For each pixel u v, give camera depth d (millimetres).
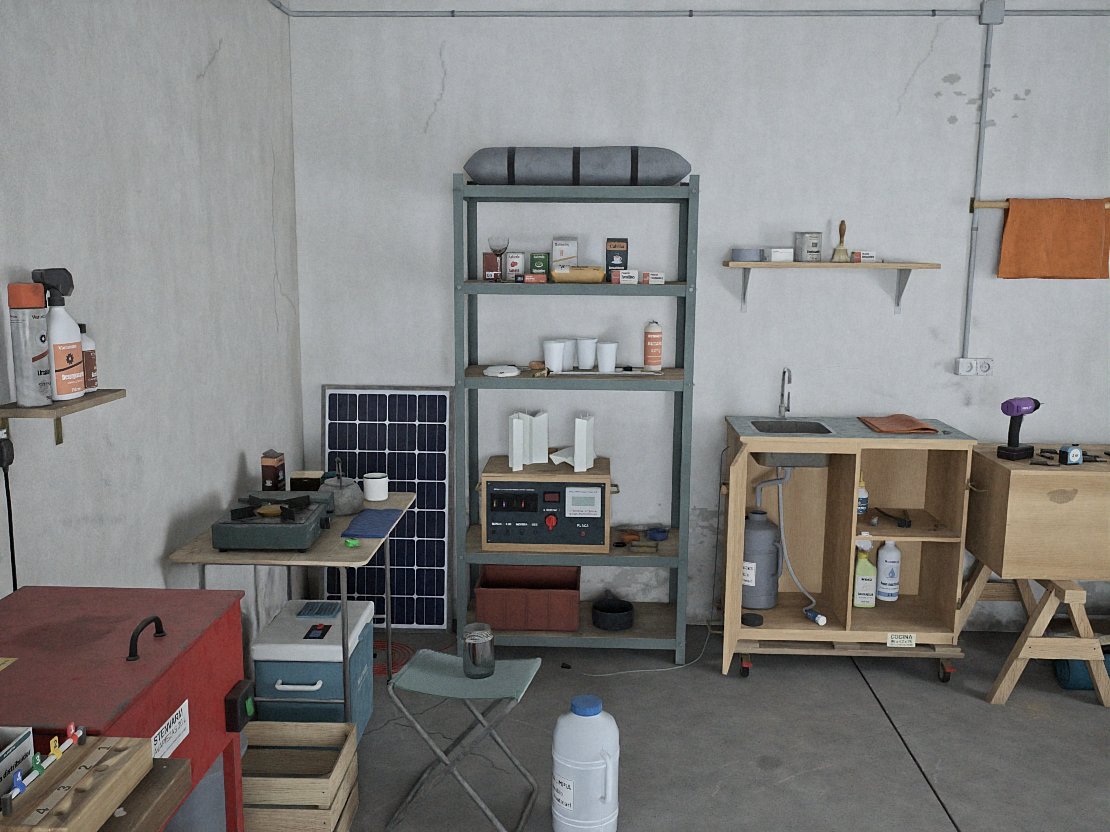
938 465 3814
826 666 3781
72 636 1686
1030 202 3769
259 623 3625
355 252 3995
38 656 1603
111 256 2486
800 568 4035
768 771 3014
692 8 3790
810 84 3817
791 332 3976
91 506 2406
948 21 3759
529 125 3886
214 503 3181
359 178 3946
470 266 3971
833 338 3973
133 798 1178
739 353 3998
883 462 3950
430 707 3417
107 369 2474
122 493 2562
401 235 3976
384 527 3033
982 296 3922
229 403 3298
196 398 3026
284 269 3853
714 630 4131
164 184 2782
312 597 4244
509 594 3816
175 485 2884
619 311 3990
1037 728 3301
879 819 2763
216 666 1792
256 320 3546
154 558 2754
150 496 2723
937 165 3847
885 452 3943
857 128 3837
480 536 3967
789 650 3636
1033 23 3748
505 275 3985
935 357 3968
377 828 2702
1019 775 3002
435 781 2612
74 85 2300
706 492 4098
